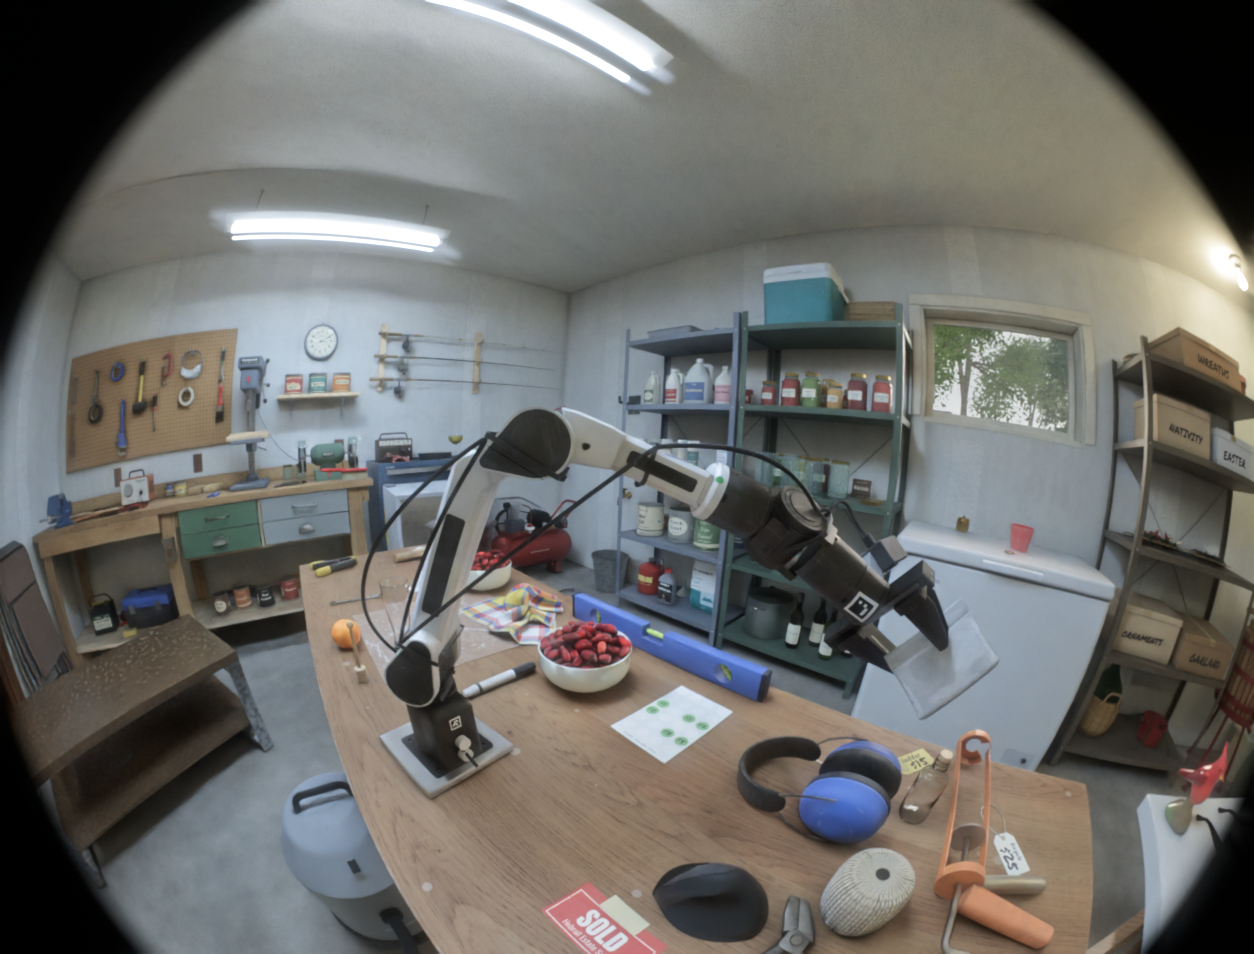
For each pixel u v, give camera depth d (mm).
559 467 330
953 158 783
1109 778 656
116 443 880
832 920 205
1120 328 756
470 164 1234
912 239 1428
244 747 913
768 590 2137
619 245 2263
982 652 327
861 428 1865
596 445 345
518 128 1029
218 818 558
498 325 2832
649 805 386
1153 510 790
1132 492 883
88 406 612
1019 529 1112
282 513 1554
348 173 1025
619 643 628
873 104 682
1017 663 986
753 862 304
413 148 1009
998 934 126
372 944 429
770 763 451
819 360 1951
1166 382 550
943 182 964
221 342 1356
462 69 619
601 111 966
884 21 276
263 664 1456
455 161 1186
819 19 365
